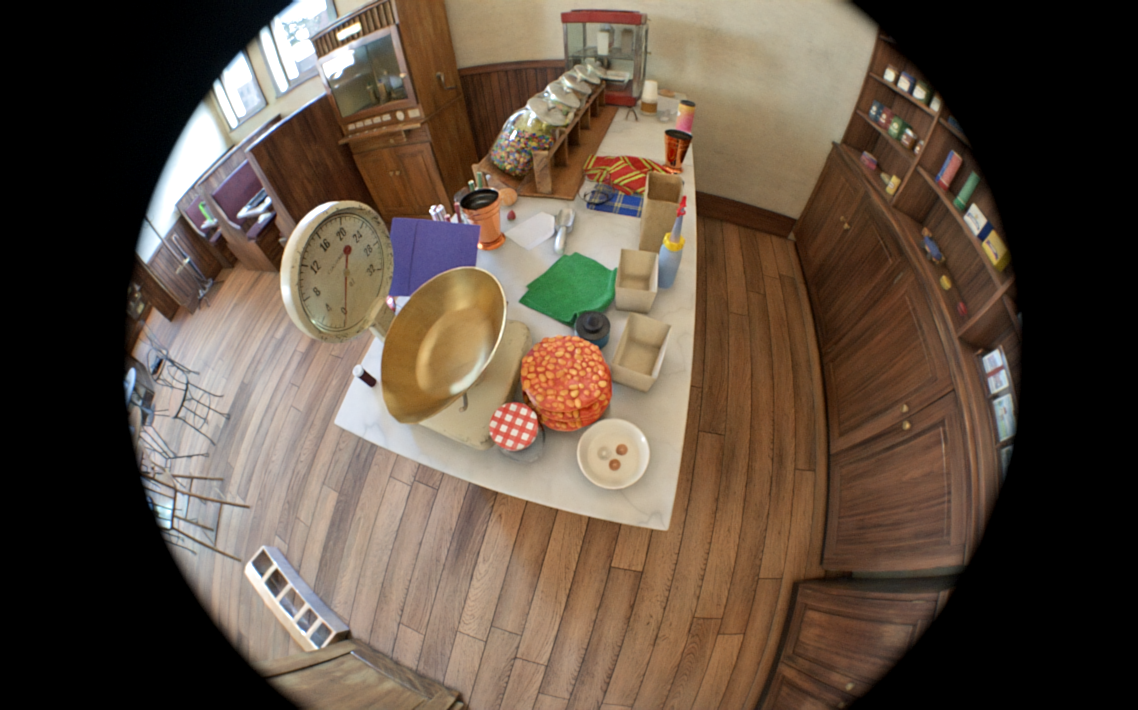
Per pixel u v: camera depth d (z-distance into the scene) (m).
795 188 1.694
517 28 1.236
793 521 1.147
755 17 0.854
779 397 1.456
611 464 0.482
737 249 1.982
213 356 1.744
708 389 1.501
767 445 1.342
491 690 0.834
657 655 0.914
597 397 0.456
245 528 1.091
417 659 0.887
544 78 1.533
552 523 1.234
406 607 1.020
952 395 0.524
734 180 1.836
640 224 0.752
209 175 1.219
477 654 0.929
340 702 0.404
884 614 0.417
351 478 1.315
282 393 1.553
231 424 1.431
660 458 0.493
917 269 0.727
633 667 0.893
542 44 1.324
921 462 0.609
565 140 0.820
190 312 2.059
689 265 0.694
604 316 0.582
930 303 0.659
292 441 1.398
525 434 0.421
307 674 0.440
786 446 1.329
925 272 0.716
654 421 0.524
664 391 0.549
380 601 1.020
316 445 1.394
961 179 0.506
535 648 0.955
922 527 0.500
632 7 1.025
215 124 1.464
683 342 0.596
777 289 1.805
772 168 1.647
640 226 0.752
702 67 1.246
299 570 1.034
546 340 0.505
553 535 1.208
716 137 1.615
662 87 1.436
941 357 0.599
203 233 1.929
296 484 1.275
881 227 0.956
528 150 0.742
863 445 0.965
